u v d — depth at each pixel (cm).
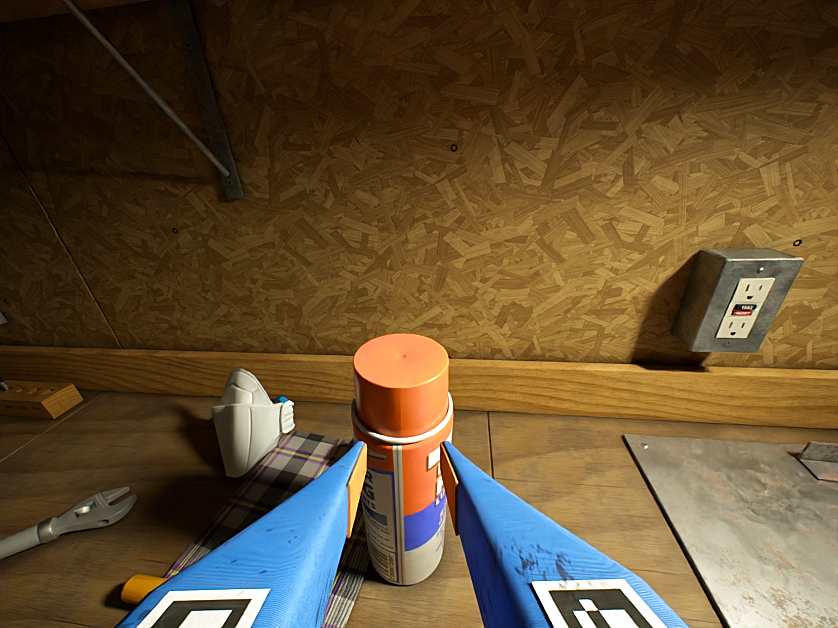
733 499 37.6
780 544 33.3
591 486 40.7
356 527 37.4
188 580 6.2
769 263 35.1
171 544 37.3
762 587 30.2
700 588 30.9
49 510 42.0
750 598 29.5
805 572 31.0
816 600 29.1
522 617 5.5
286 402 43.4
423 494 25.7
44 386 60.0
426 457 23.8
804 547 32.9
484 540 7.8
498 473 43.1
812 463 40.8
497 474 43.0
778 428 47.0
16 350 62.5
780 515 35.8
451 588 32.0
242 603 5.6
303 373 55.0
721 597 29.7
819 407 44.9
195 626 5.2
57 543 38.1
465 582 32.4
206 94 38.5
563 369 47.7
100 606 32.3
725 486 39.1
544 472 42.8
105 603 32.5
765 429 47.0
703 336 39.9
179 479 45.1
